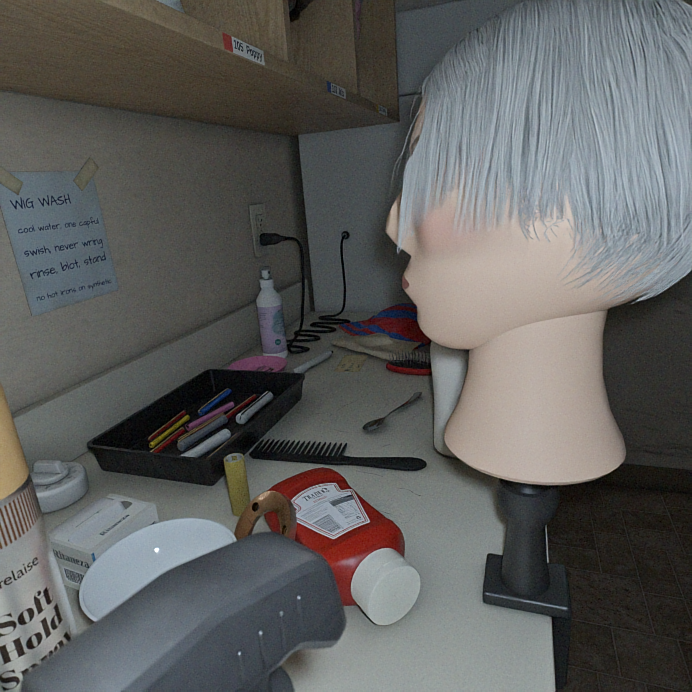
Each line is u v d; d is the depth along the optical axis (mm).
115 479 612
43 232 636
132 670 103
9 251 595
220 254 1008
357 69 882
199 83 619
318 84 712
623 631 1335
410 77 1147
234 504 518
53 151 646
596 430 312
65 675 103
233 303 1058
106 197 730
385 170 1229
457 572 423
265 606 128
